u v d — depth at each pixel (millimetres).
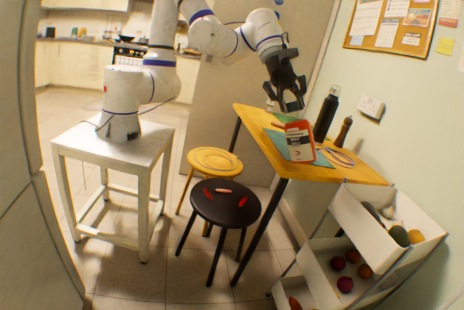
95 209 1126
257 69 1431
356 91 1047
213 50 536
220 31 506
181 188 1581
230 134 1635
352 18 1065
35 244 349
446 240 476
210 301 844
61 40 2384
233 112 1558
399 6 716
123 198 1295
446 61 531
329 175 658
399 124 768
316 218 1232
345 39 1127
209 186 936
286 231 1430
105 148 701
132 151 737
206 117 1552
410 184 681
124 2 2593
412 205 625
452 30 476
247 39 598
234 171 1117
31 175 367
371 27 917
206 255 1090
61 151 649
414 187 660
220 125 1593
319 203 1234
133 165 677
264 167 1808
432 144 604
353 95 1069
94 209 1123
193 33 516
